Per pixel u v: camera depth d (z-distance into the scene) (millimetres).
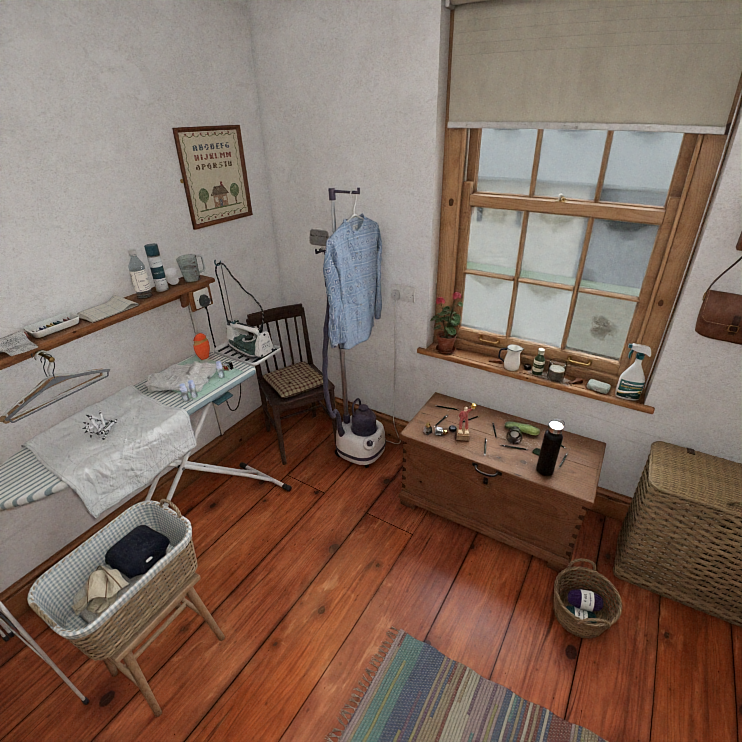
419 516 2277
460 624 1774
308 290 2668
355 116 2002
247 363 2025
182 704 1521
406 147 1944
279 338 2652
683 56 1361
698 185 1522
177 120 1892
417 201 2036
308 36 1939
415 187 2009
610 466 2123
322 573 1995
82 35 1484
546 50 1556
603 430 2058
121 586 1290
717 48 1306
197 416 2449
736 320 1484
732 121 1361
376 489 2451
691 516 1595
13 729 1427
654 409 1862
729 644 1644
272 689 1569
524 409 2240
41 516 1809
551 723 1447
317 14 1870
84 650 1203
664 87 1426
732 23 1260
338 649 1696
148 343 2065
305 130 2174
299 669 1631
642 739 1391
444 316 2267
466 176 2012
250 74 2153
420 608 1839
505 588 1908
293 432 2911
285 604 1864
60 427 1590
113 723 1461
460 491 2078
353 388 2853
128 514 1516
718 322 1520
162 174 1903
